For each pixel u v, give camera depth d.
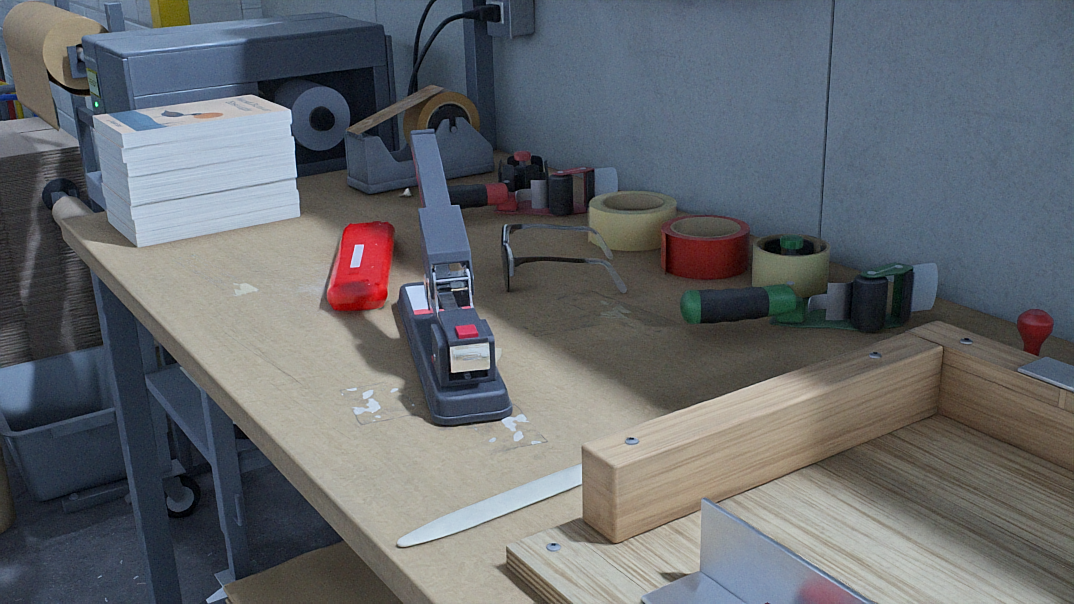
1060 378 0.853
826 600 0.642
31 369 2.938
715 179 1.549
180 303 1.303
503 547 0.813
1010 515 0.798
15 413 2.937
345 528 0.875
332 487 0.900
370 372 1.106
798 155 1.409
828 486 0.843
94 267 1.502
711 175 1.554
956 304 1.226
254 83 1.871
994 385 0.892
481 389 1.000
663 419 0.817
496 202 1.589
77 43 2.382
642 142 1.667
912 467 0.865
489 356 0.988
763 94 1.437
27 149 2.967
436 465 0.928
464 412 0.991
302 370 1.116
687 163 1.591
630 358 1.118
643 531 0.790
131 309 1.363
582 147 1.799
